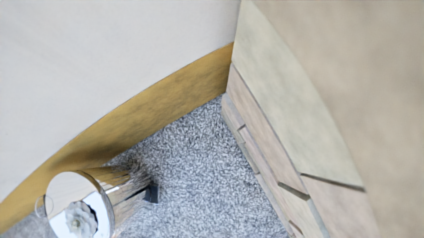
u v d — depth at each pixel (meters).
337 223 0.243
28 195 0.506
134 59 0.305
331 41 0.100
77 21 0.165
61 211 0.404
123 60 0.289
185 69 0.450
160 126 0.802
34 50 0.150
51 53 0.174
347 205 0.192
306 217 0.366
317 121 0.181
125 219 0.515
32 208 0.693
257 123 0.406
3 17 0.087
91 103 0.338
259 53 0.222
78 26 0.172
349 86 0.106
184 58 0.404
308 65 0.136
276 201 0.766
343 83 0.110
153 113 0.607
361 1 0.064
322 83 0.131
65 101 0.274
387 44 0.065
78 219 0.379
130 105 0.454
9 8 0.086
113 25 0.209
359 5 0.067
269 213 0.810
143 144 0.836
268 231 0.799
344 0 0.073
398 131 0.080
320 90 0.138
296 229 0.538
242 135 0.637
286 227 0.752
